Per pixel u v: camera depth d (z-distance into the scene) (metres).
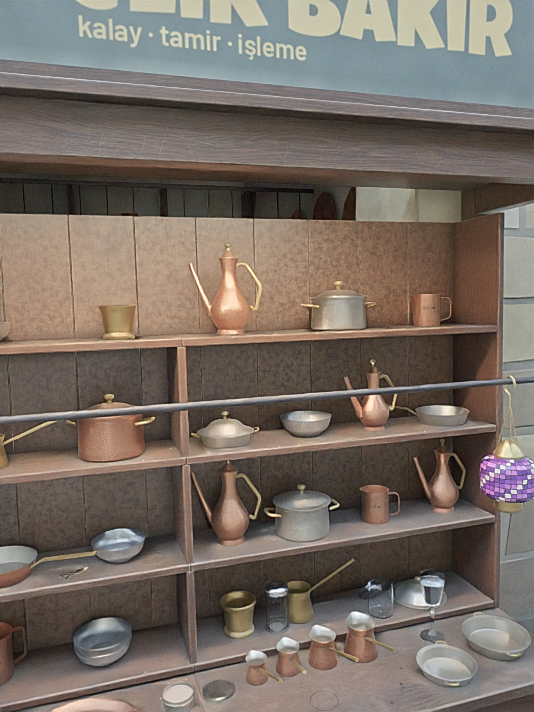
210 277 1.732
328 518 1.724
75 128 1.024
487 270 1.814
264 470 1.835
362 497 1.814
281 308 1.807
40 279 1.590
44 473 1.416
